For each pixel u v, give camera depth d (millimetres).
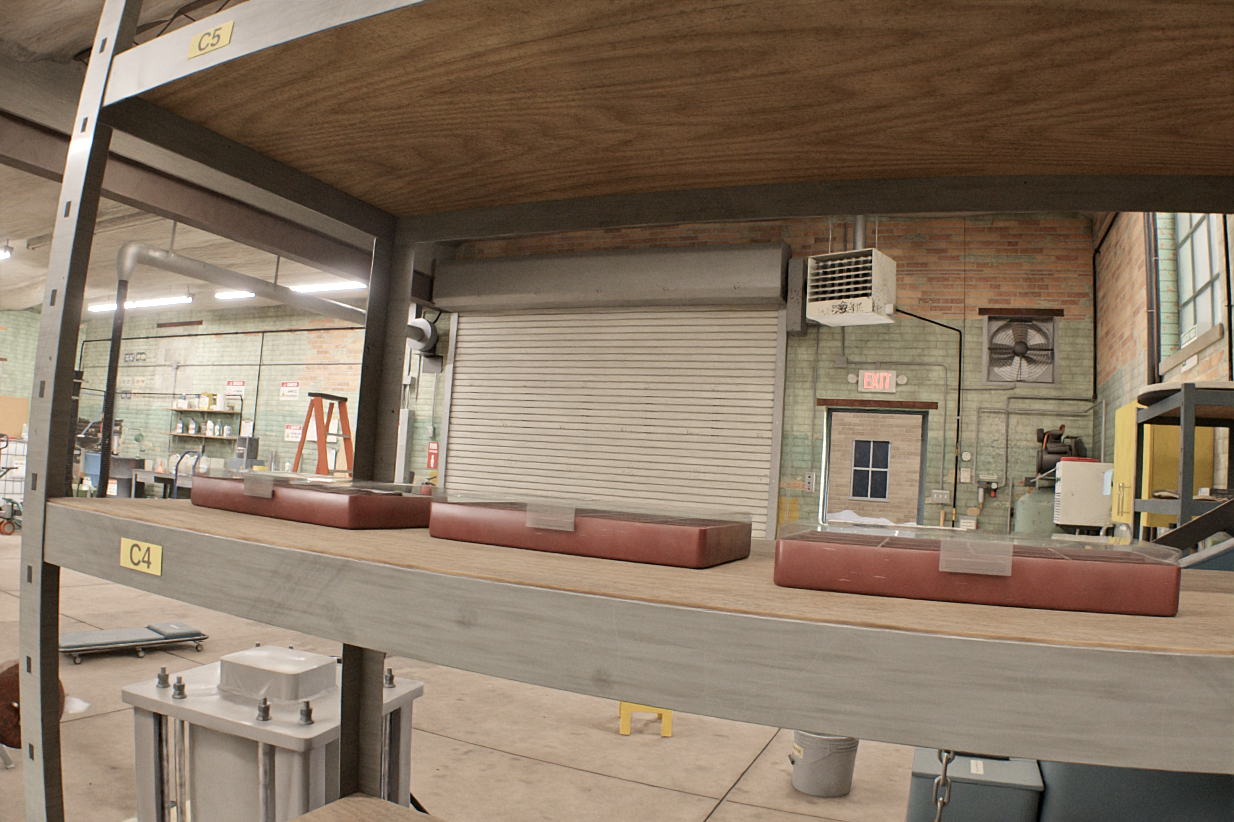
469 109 671
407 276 985
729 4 487
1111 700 279
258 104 661
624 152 752
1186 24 426
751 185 816
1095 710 281
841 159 726
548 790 3093
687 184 827
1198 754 263
